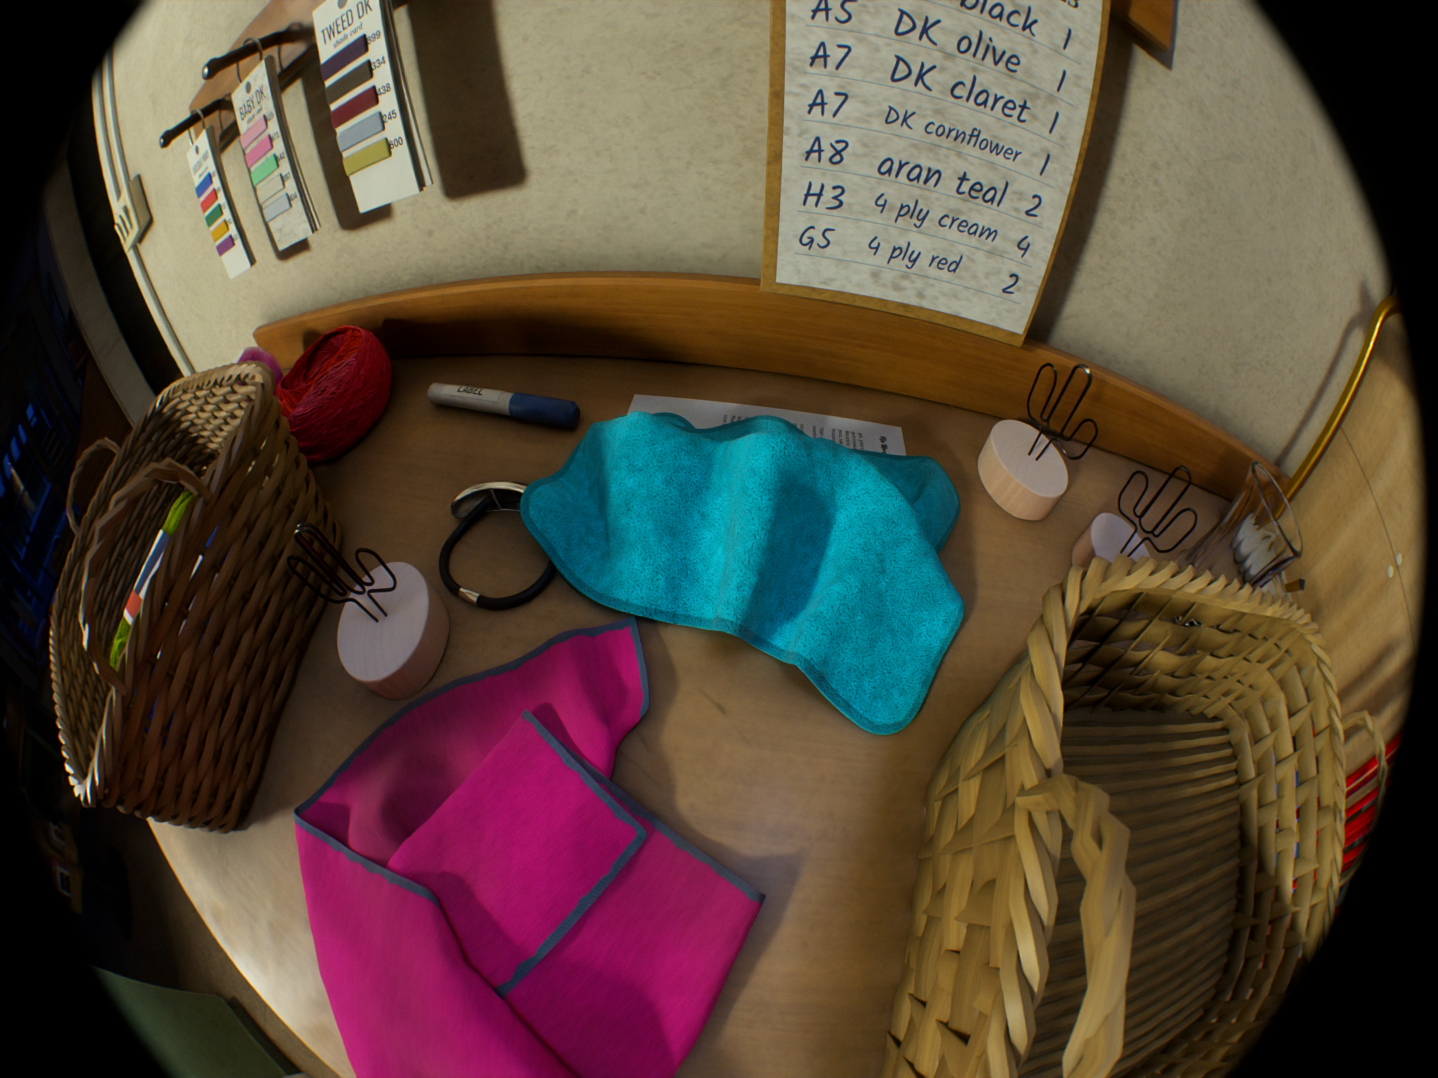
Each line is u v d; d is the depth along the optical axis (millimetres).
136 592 114
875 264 200
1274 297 105
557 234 270
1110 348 224
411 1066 70
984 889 82
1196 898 77
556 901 125
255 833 125
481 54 170
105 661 51
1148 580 97
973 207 161
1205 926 64
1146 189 134
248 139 139
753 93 184
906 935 122
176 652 95
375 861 123
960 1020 62
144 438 184
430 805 149
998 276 182
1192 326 175
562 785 152
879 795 156
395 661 166
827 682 173
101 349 471
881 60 124
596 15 156
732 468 206
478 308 294
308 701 173
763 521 176
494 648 195
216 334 371
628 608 198
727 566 178
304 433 239
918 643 186
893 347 260
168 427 210
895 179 165
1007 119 123
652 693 184
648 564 201
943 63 116
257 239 262
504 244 278
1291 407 142
